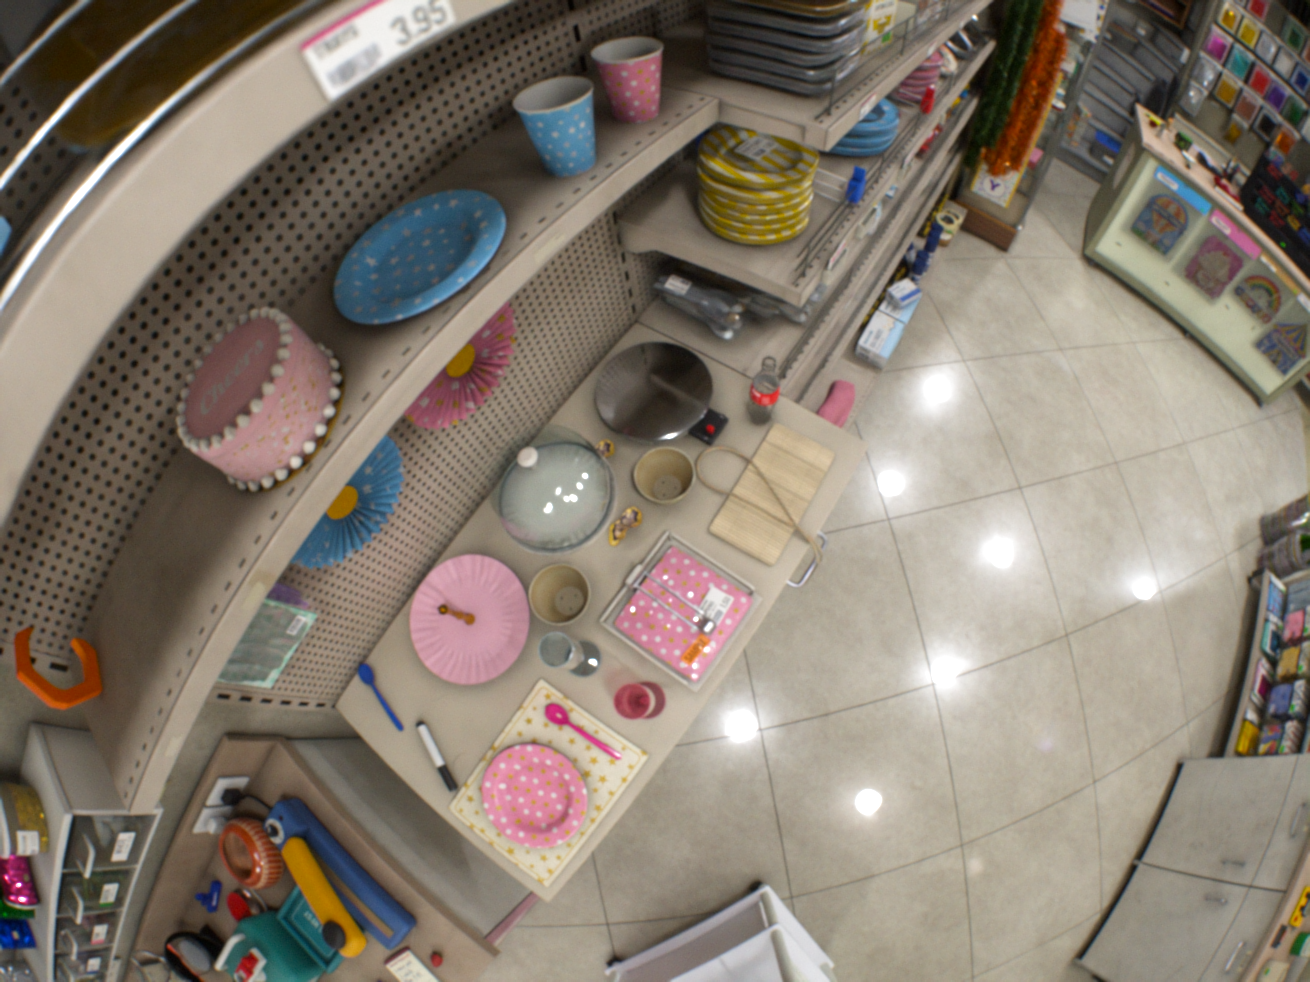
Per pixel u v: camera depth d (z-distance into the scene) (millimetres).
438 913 678
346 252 467
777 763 1525
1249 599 1417
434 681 859
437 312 413
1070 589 1601
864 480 1839
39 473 251
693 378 981
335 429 380
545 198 456
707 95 515
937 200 2093
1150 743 1322
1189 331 1893
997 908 1214
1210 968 431
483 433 870
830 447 951
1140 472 1721
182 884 620
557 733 809
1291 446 1623
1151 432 1779
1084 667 1489
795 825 1443
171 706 304
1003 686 1517
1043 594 1611
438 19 124
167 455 389
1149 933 793
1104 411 1841
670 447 901
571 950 1329
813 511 911
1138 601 1535
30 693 302
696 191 844
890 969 1191
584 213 461
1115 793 1284
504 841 745
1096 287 2100
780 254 769
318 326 429
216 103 86
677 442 982
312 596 688
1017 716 1471
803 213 739
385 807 906
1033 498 1744
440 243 447
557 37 492
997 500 1758
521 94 404
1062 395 1888
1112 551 1624
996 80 1312
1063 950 1070
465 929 677
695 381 979
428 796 783
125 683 314
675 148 508
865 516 1791
